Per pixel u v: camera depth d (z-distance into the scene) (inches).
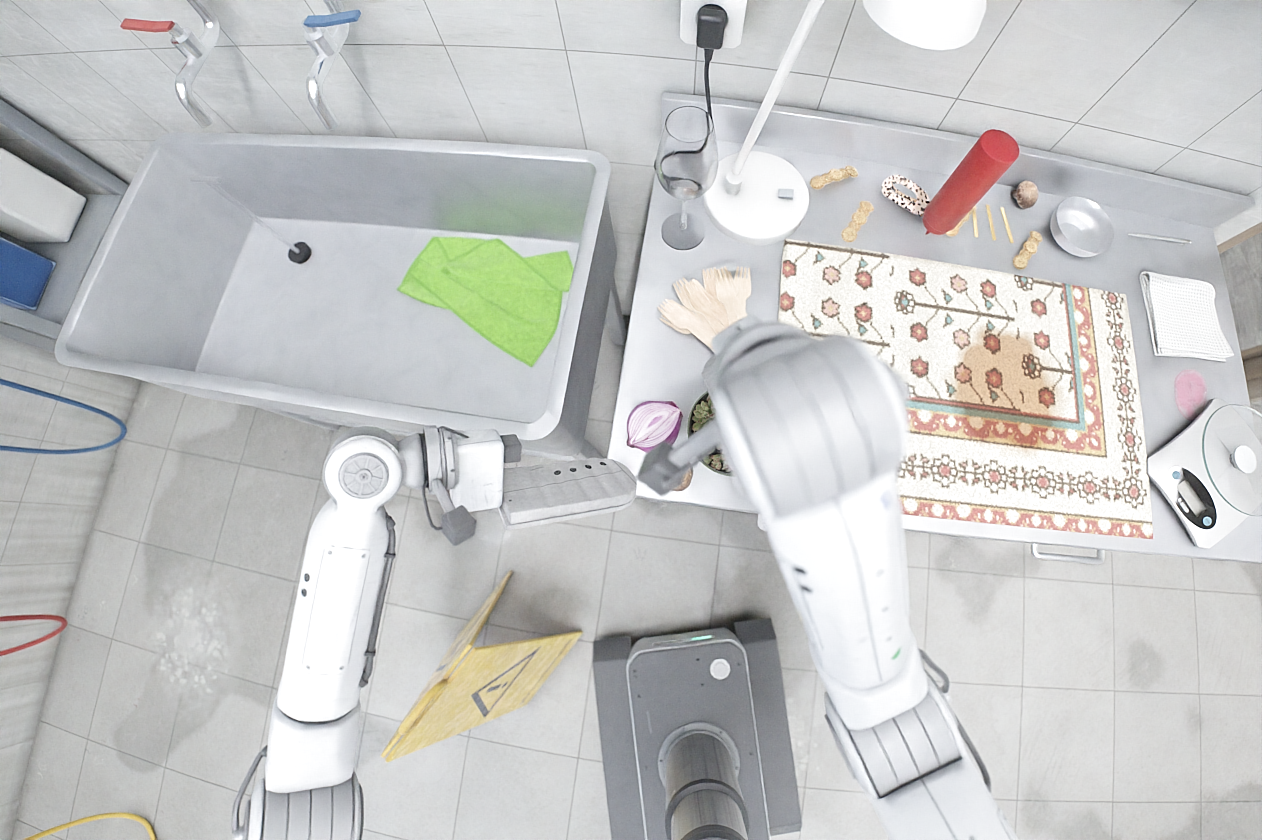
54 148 38.12
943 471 26.31
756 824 41.96
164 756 50.48
